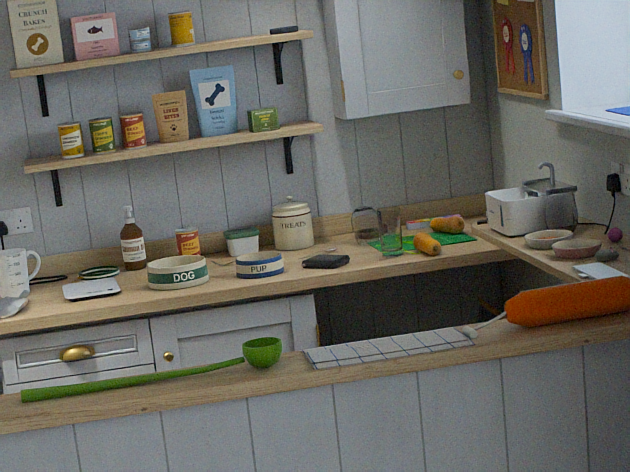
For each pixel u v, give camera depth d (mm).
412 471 2515
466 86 4450
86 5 4451
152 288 4206
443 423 2500
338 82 4460
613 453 2547
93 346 4128
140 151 4368
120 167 4583
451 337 2500
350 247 4453
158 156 4587
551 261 3428
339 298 4760
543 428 2521
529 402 2507
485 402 2498
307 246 4531
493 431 2513
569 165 3980
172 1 4474
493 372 2486
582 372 2503
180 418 2449
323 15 4531
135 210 4621
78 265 4631
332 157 4644
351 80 4410
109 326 4110
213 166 4612
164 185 4611
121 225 4628
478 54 4610
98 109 4532
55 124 4530
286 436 2476
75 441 2440
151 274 4197
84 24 4314
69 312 4058
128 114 4457
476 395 2493
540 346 2452
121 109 4539
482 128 4670
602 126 3598
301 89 4581
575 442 2534
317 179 4656
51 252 4627
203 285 4174
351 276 4115
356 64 4399
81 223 4614
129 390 2456
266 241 4674
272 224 4663
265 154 4623
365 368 2429
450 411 2496
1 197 4568
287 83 4572
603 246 3518
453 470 2523
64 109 4521
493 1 4389
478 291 4803
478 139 4678
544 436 2525
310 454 2489
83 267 4635
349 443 2491
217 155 4605
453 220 4403
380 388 2472
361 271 4114
